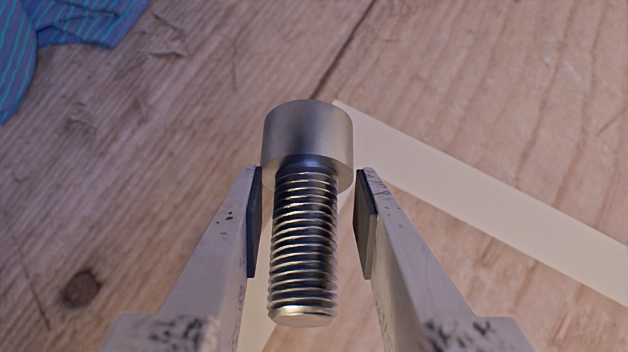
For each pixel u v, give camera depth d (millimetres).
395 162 282
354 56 309
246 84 305
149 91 307
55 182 289
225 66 311
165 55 316
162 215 278
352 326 252
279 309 128
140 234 275
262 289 261
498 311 251
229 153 289
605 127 283
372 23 317
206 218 276
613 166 275
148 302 261
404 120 291
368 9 321
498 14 315
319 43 313
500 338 71
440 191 275
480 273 258
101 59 318
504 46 306
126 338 67
